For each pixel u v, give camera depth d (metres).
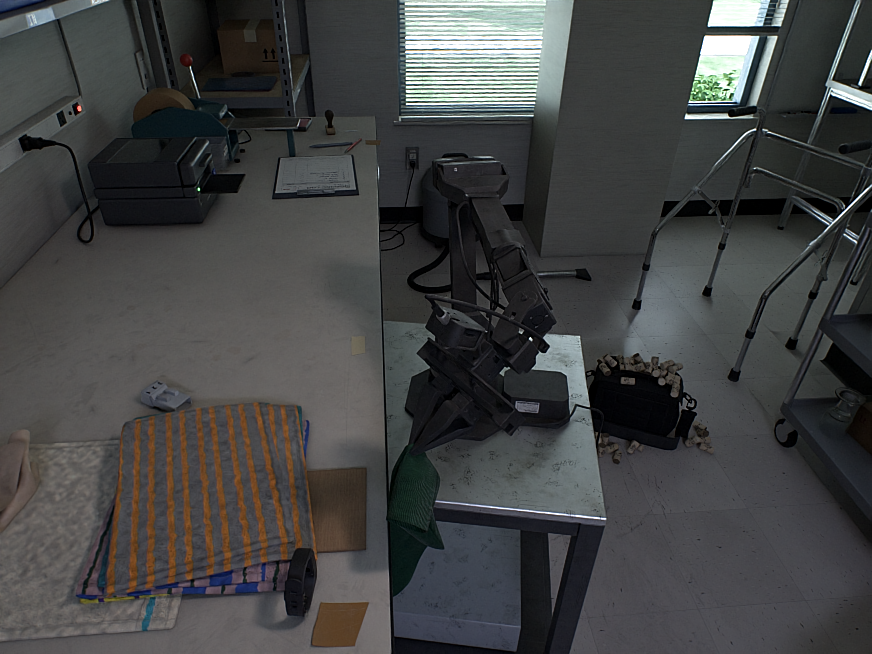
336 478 0.807
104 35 1.744
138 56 1.969
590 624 1.567
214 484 0.757
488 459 1.004
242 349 1.048
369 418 0.910
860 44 3.204
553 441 1.040
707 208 3.688
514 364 0.659
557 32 2.776
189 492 0.745
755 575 1.691
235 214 1.508
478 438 1.035
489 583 1.314
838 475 1.801
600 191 3.041
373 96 3.147
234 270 1.275
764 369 2.461
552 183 2.994
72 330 1.087
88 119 1.628
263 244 1.376
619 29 2.617
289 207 1.548
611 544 1.767
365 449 0.858
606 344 2.588
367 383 0.977
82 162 1.587
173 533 0.696
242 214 1.509
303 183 1.672
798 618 1.589
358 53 3.024
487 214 0.813
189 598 0.669
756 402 2.293
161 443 0.813
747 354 2.543
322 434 0.881
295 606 0.628
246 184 1.672
